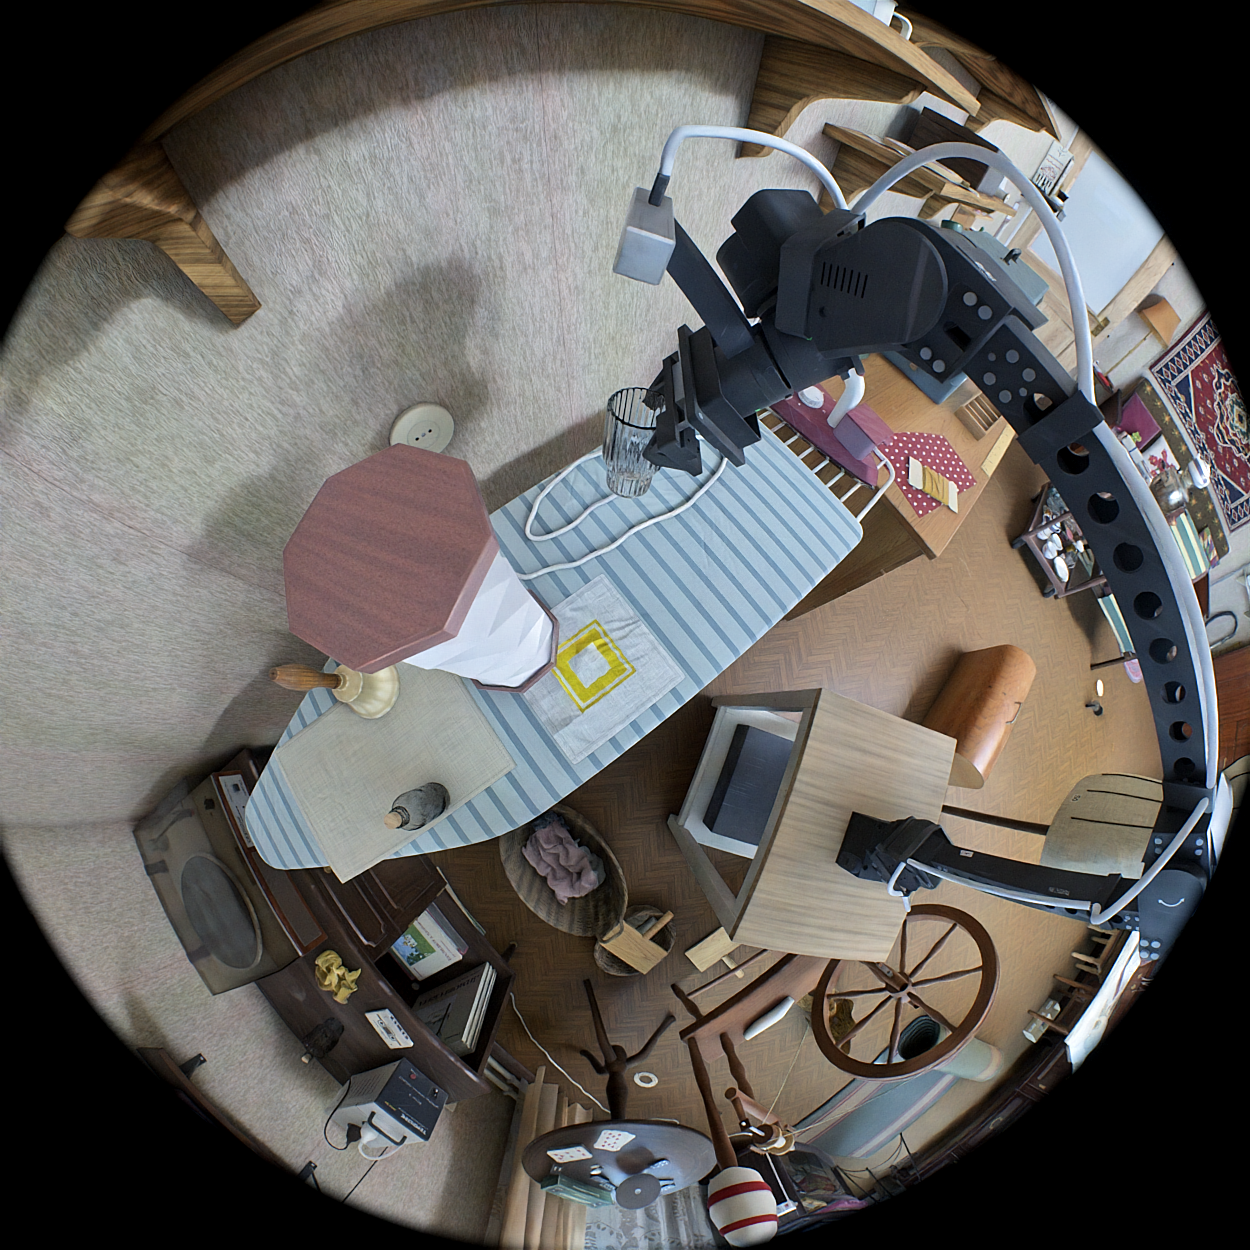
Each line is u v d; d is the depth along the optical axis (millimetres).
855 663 1285
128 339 112
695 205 334
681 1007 916
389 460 182
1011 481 1605
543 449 597
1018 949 848
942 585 1388
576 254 327
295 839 346
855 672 1275
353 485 178
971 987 823
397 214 195
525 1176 299
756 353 206
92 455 136
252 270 155
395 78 96
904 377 731
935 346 119
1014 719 891
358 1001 442
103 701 258
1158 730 73
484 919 1008
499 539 465
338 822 358
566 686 414
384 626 154
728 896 576
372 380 311
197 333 157
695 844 858
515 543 464
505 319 352
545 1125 522
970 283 87
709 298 180
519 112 165
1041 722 1199
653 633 435
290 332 217
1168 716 67
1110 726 1165
